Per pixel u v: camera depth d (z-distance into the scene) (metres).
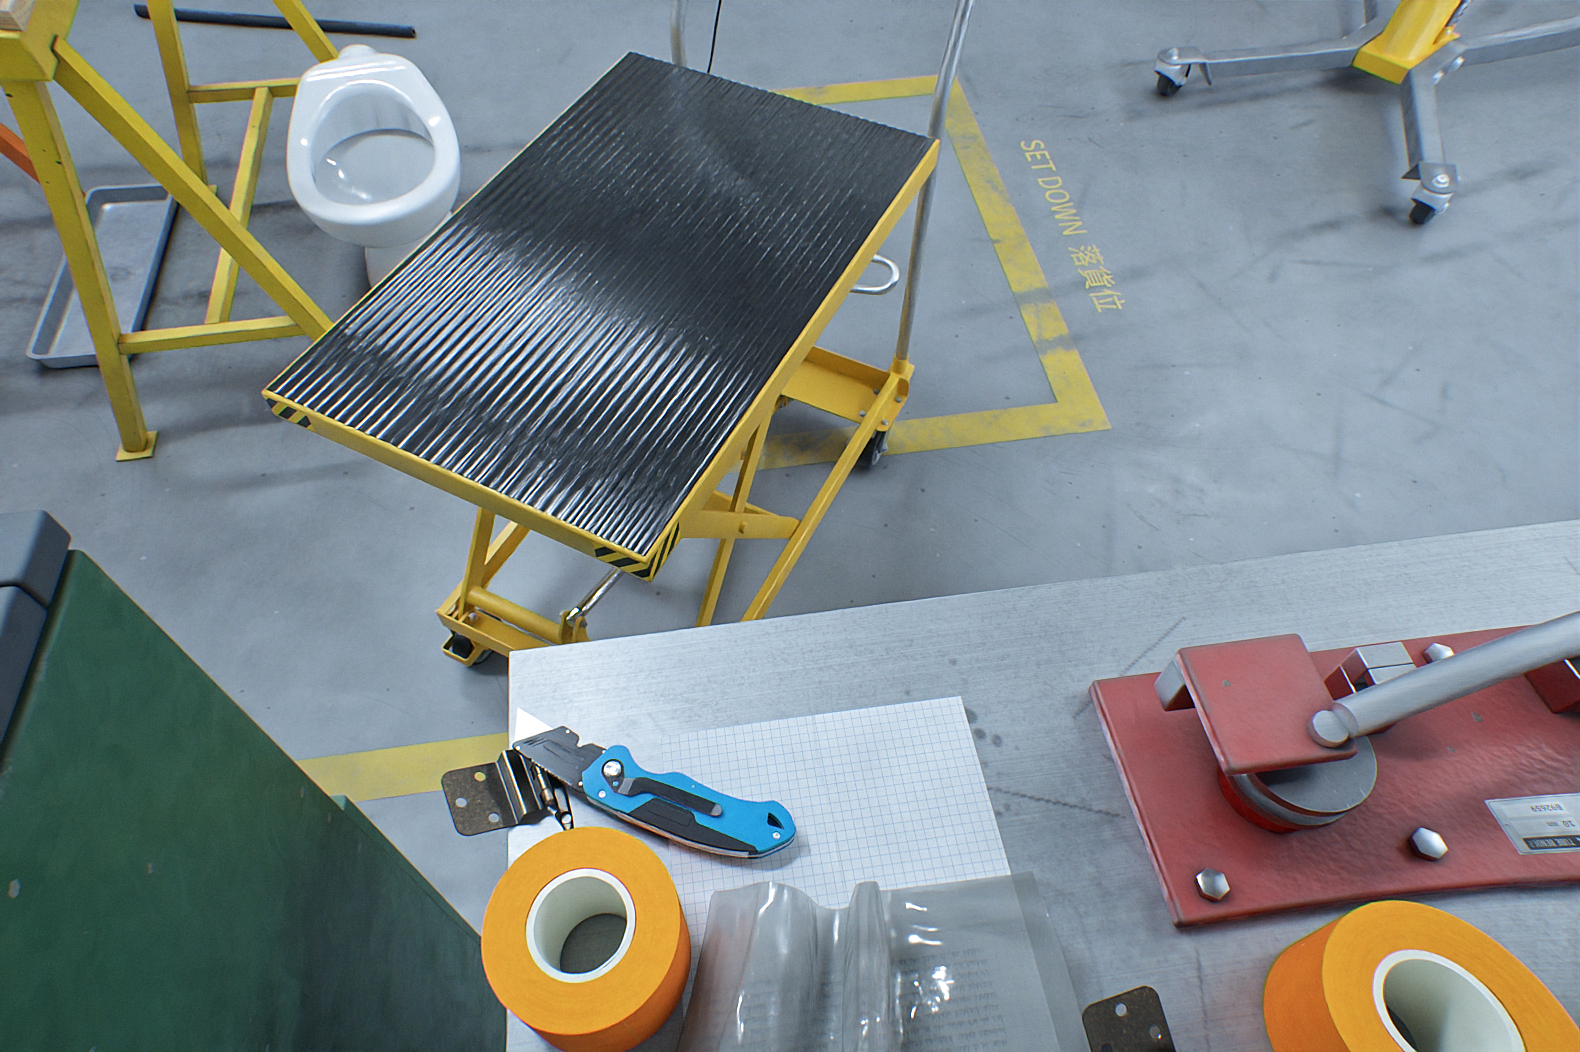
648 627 1.598
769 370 1.044
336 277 2.074
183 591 1.642
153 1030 0.423
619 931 0.494
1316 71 2.472
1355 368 1.910
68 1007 0.376
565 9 2.669
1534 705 0.547
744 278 1.125
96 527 1.716
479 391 1.029
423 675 1.552
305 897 0.580
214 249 2.126
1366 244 2.110
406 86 1.872
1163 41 2.559
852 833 0.520
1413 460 1.782
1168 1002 0.474
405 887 0.760
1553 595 0.600
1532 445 1.799
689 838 0.503
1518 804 0.516
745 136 1.276
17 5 1.227
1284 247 2.108
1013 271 2.072
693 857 0.513
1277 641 0.496
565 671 0.575
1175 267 2.075
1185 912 0.486
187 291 2.052
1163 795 0.519
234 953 0.492
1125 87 2.445
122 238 2.140
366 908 0.674
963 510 1.726
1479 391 1.873
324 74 1.852
